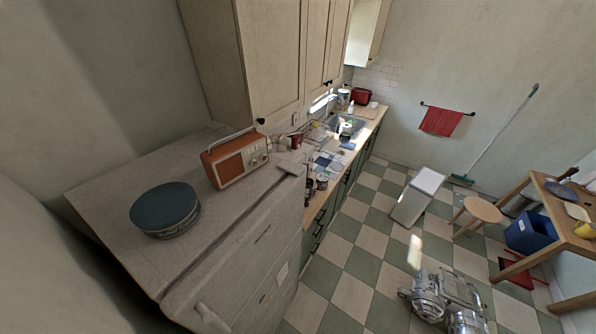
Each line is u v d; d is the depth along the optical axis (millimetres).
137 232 511
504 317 1579
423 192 1839
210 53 760
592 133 1852
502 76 1966
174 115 857
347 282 1741
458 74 2137
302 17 873
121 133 718
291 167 720
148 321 500
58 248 414
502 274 1679
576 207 1498
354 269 1829
